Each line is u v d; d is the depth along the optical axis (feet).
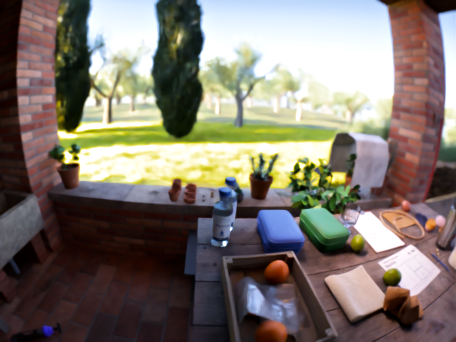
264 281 1.545
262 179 4.653
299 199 2.746
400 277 0.977
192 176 10.234
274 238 1.863
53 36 4.223
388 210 2.284
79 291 3.652
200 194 4.837
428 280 0.820
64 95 20.136
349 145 4.567
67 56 18.998
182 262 4.892
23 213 3.594
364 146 3.579
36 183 4.293
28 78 3.691
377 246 1.658
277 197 4.587
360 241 1.639
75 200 4.627
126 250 5.036
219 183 9.449
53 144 4.973
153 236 4.794
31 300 3.032
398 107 3.678
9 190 4.163
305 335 0.937
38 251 4.150
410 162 3.304
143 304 3.566
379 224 2.059
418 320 0.530
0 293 2.635
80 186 5.102
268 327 0.931
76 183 4.973
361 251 1.683
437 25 1.613
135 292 3.869
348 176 4.581
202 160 12.570
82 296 3.542
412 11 2.015
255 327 1.105
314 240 1.969
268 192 4.870
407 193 3.355
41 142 4.461
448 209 4.440
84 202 4.613
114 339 2.660
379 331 0.702
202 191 4.996
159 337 2.816
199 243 2.199
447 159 6.657
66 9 16.227
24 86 3.610
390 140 4.153
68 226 5.018
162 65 16.142
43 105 4.394
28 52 3.482
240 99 28.169
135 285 4.070
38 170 4.380
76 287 3.746
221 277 1.693
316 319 1.002
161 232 4.733
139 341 2.693
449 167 5.069
